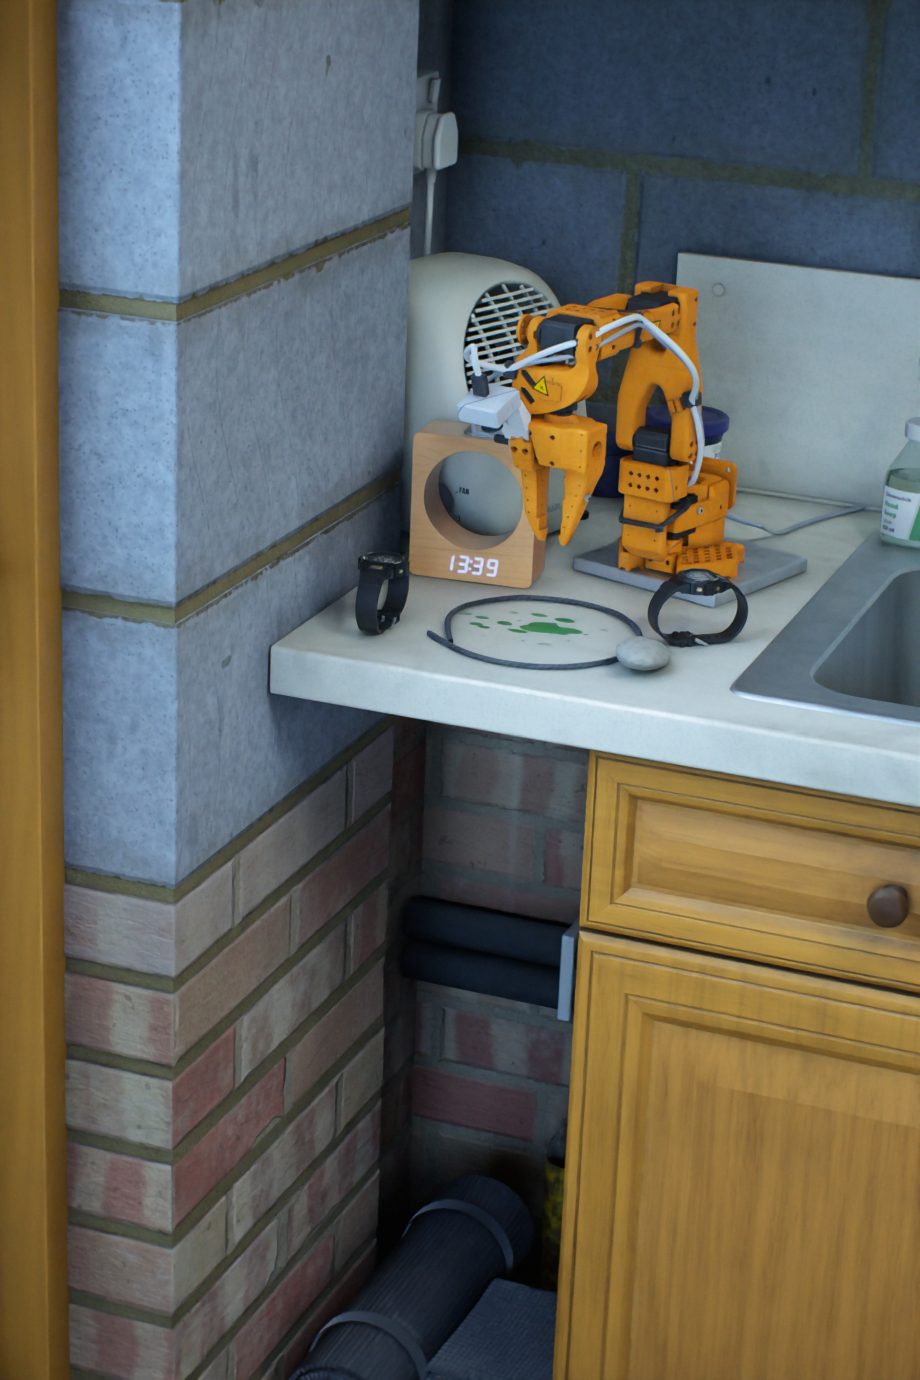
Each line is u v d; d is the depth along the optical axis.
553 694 2.189
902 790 2.105
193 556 2.112
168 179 1.995
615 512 2.647
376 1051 2.653
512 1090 3.047
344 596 2.389
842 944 2.185
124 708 2.143
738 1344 2.332
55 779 2.172
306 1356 2.609
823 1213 2.265
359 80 2.255
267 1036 2.401
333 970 2.520
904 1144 2.220
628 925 2.248
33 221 2.004
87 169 2.015
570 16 2.659
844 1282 2.277
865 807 2.142
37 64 1.973
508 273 2.531
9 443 2.067
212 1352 2.402
